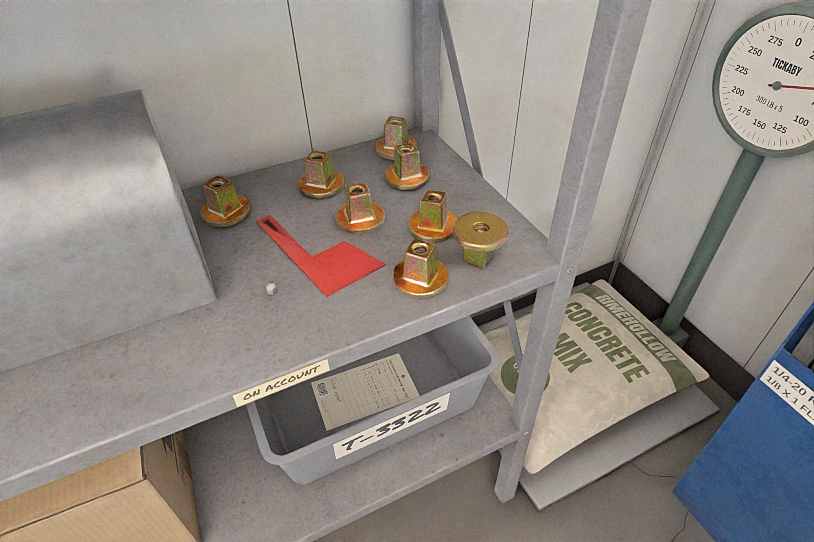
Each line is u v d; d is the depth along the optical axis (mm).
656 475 1175
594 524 1102
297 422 945
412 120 919
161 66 692
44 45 623
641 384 1152
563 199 603
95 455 498
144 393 530
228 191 708
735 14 1010
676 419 1188
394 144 827
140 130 505
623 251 1500
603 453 1134
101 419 510
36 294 516
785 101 908
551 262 656
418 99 865
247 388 535
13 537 605
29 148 478
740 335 1233
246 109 777
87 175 487
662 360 1201
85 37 636
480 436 925
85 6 617
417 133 887
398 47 823
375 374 1016
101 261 525
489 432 930
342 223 703
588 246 1422
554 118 1068
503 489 1097
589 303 1321
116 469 643
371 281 638
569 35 955
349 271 648
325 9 739
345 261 661
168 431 523
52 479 493
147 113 512
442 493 1155
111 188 495
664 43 1075
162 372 548
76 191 485
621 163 1259
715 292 1258
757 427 888
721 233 1130
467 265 655
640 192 1371
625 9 447
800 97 884
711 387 1334
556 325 742
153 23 658
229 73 735
